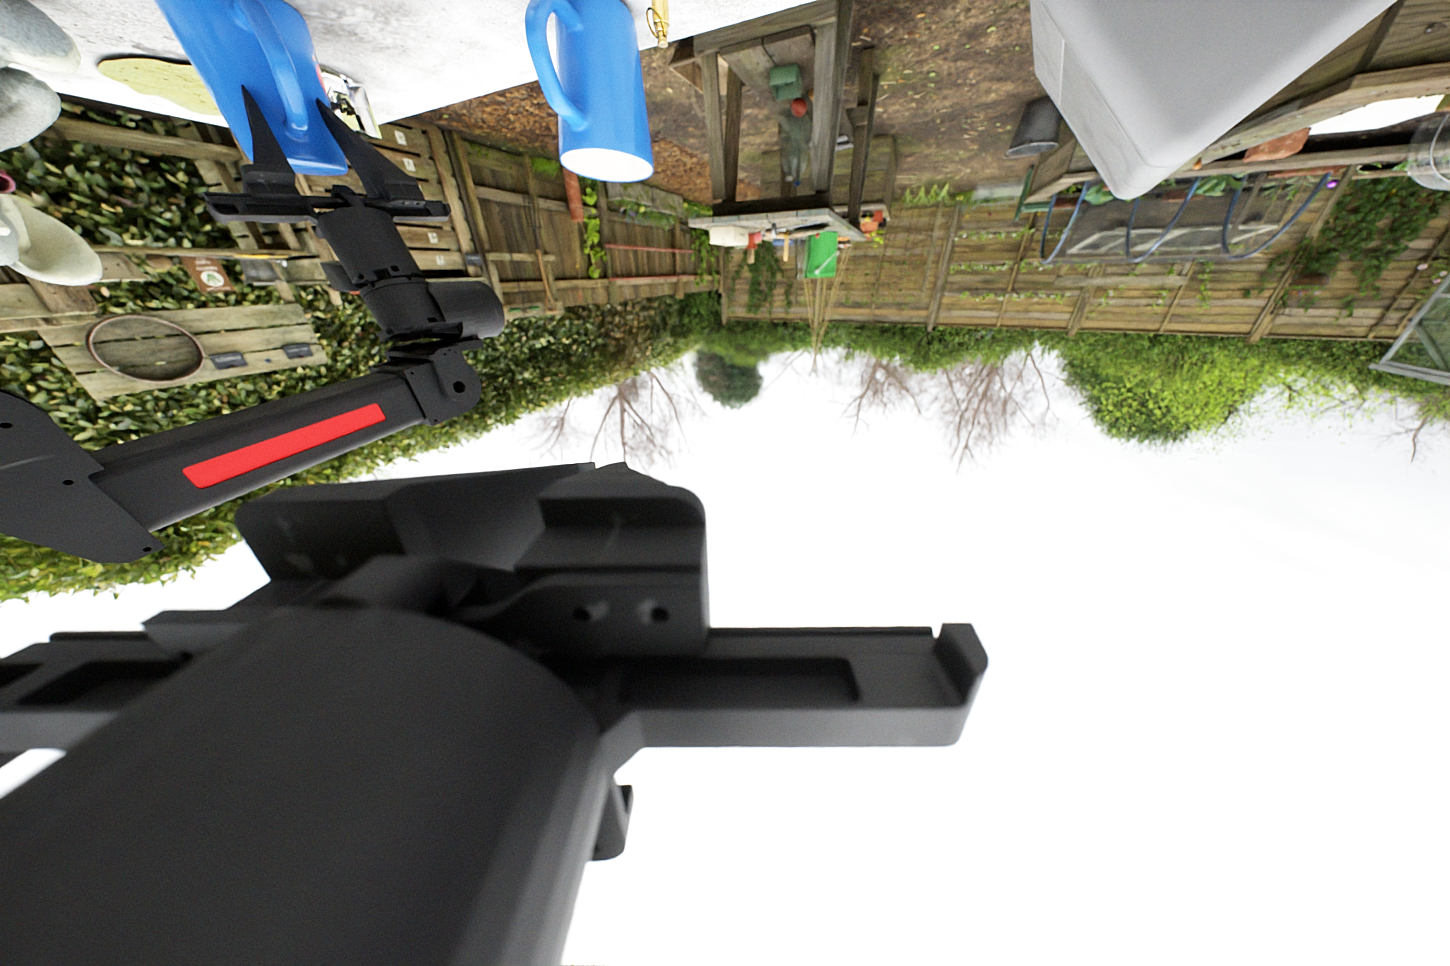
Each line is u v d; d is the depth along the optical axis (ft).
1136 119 1.339
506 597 0.227
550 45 1.242
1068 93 1.761
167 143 5.847
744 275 23.346
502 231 10.828
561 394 19.655
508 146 10.138
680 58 5.544
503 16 1.099
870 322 21.568
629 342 23.247
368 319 11.991
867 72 6.046
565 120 1.044
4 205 1.205
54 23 0.996
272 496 0.217
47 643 0.228
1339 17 1.057
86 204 7.653
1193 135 1.269
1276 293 15.172
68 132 5.351
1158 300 16.292
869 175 10.245
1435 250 13.289
